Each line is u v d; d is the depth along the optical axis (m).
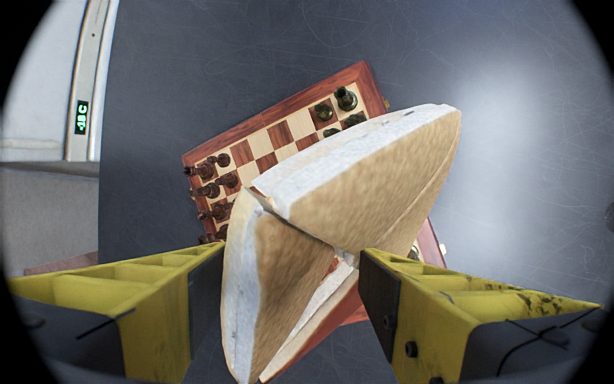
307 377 0.404
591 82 0.266
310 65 0.372
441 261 0.308
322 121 0.338
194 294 0.063
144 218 0.488
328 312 0.128
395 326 0.065
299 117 0.351
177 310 0.055
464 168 0.321
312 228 0.067
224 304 0.088
